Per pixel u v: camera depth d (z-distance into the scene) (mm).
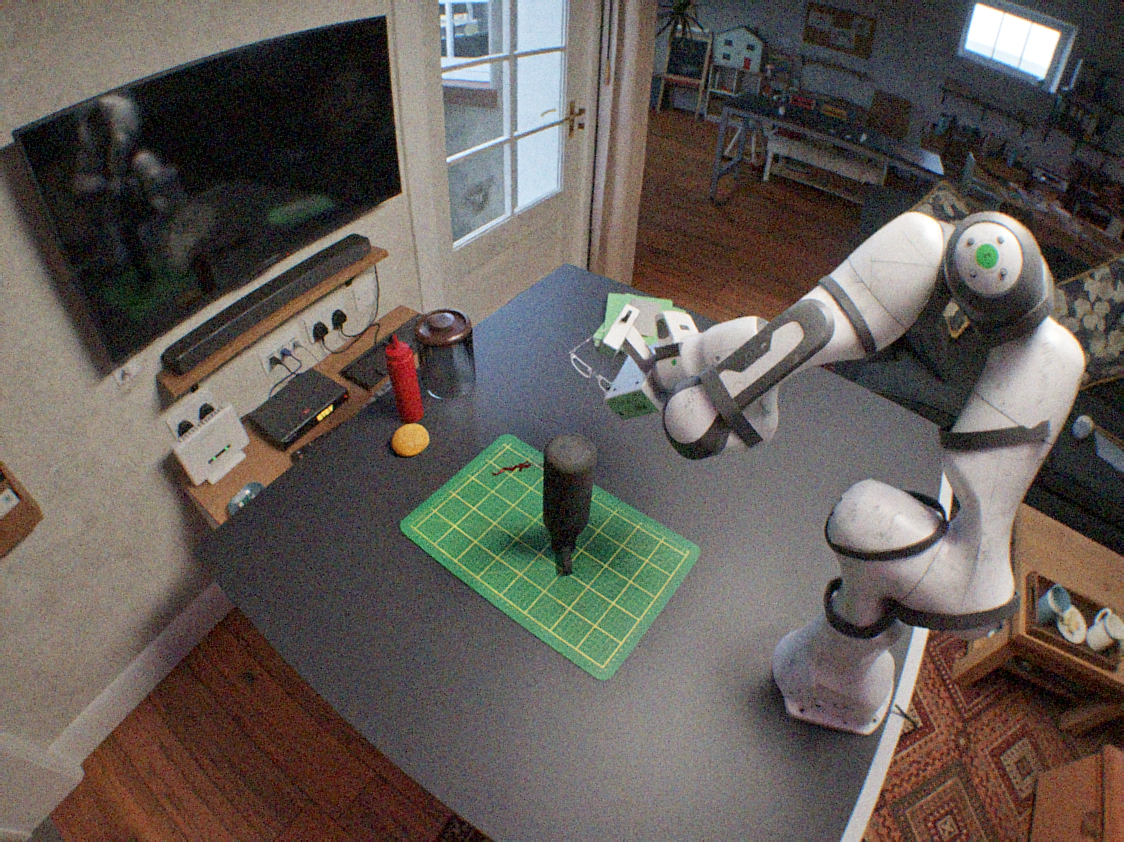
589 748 681
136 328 912
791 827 577
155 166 799
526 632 812
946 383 1799
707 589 866
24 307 738
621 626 818
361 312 1649
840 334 539
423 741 679
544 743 686
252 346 1332
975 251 378
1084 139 3483
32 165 586
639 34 1904
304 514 951
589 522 959
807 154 4083
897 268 491
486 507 977
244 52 832
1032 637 1066
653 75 6042
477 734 692
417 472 1032
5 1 468
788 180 4564
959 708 1308
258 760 1229
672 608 843
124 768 1118
